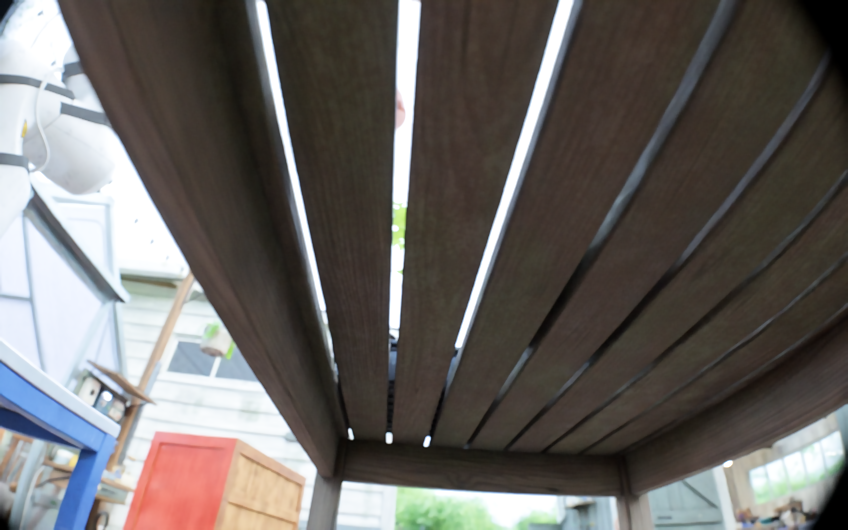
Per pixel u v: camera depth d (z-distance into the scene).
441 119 0.213
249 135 0.228
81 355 1.966
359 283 0.337
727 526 3.126
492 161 0.232
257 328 0.269
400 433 0.673
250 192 0.238
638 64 0.180
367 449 0.712
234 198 0.217
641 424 0.575
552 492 0.682
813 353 0.365
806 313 0.329
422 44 0.182
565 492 0.682
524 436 0.644
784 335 0.360
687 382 0.461
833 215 0.237
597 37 0.173
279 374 0.326
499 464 0.708
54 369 2.375
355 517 3.253
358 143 0.228
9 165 0.429
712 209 0.246
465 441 0.686
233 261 0.223
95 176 0.565
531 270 0.308
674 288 0.313
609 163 0.226
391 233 0.288
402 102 0.264
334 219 0.278
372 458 0.704
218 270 0.213
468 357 0.431
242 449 1.656
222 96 0.190
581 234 0.273
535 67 0.187
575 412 0.545
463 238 0.284
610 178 0.234
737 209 0.243
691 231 0.262
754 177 0.225
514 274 0.313
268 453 3.508
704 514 3.162
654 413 0.537
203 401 3.745
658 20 0.163
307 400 0.436
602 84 0.190
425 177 0.244
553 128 0.212
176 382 3.845
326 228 0.286
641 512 0.654
